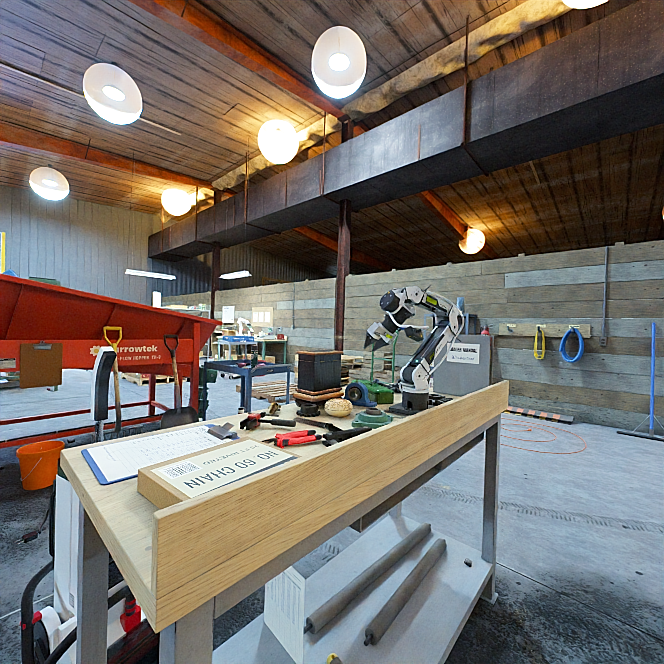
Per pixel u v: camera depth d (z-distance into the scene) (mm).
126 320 2836
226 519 408
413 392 1124
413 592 1237
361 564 1402
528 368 4921
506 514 2127
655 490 2526
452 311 1227
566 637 1271
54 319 2535
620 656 1202
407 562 1423
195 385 3168
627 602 1448
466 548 1527
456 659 1172
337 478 570
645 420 4054
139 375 6119
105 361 1177
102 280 13358
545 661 1175
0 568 1536
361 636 1073
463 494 2373
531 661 1173
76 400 4853
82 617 715
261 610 1351
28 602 1094
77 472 637
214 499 395
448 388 1555
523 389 4960
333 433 837
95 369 1200
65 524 1136
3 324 2384
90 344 2536
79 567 734
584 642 1252
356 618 1139
